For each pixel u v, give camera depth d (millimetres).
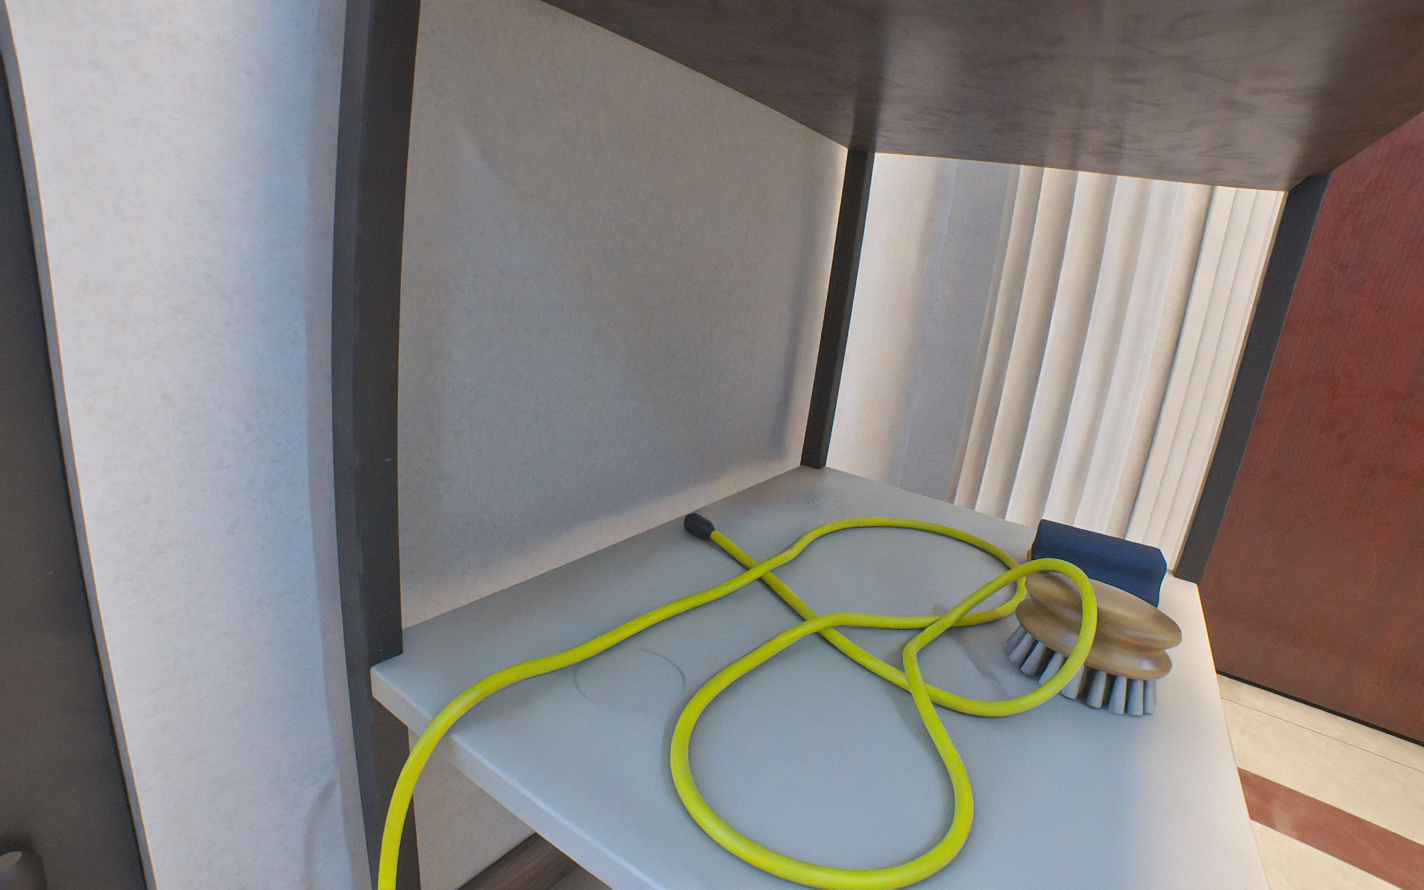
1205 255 832
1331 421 883
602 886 570
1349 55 229
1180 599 479
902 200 872
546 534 464
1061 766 288
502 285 380
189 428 258
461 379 373
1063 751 298
